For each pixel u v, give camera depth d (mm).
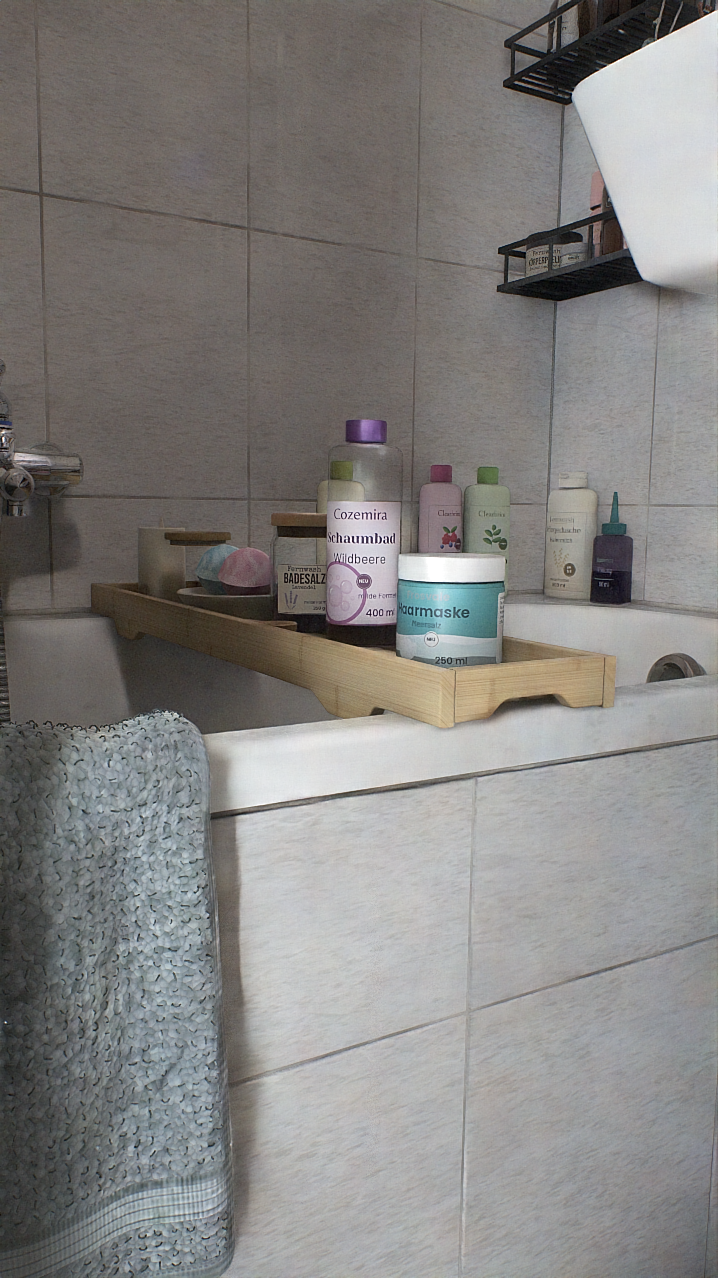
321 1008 592
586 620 1333
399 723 602
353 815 587
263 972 569
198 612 903
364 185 1322
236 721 1198
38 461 1068
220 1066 534
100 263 1160
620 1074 737
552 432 1533
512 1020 674
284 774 554
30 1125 484
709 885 763
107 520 1201
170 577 1147
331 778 570
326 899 585
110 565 1210
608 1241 753
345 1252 624
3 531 1141
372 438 803
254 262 1257
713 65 452
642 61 481
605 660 653
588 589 1428
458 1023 649
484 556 711
